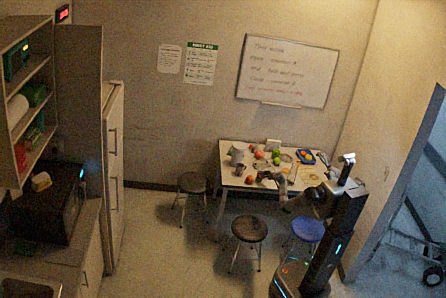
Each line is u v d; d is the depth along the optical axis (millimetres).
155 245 3413
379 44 3006
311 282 2734
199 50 3232
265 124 3691
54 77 1997
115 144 2379
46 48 1882
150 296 2919
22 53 1620
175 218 3765
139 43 3161
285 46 3233
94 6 2930
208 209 3959
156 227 3613
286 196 2790
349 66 3369
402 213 4370
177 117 3600
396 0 2681
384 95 2908
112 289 2901
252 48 3234
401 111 2628
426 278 3296
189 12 3033
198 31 3134
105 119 2236
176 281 3101
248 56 3275
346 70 3392
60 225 1983
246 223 3192
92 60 1975
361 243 3068
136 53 3212
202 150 3825
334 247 2530
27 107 1732
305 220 3331
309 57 3298
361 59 3329
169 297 2945
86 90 2075
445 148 3794
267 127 3711
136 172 3939
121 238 3334
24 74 1639
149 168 3918
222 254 3453
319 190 2440
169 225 3667
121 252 3263
